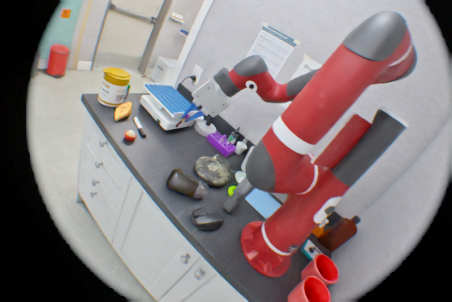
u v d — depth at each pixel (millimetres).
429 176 585
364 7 776
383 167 812
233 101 1140
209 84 683
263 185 459
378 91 794
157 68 3378
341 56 348
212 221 586
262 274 551
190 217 607
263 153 440
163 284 760
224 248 571
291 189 487
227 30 1107
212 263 532
